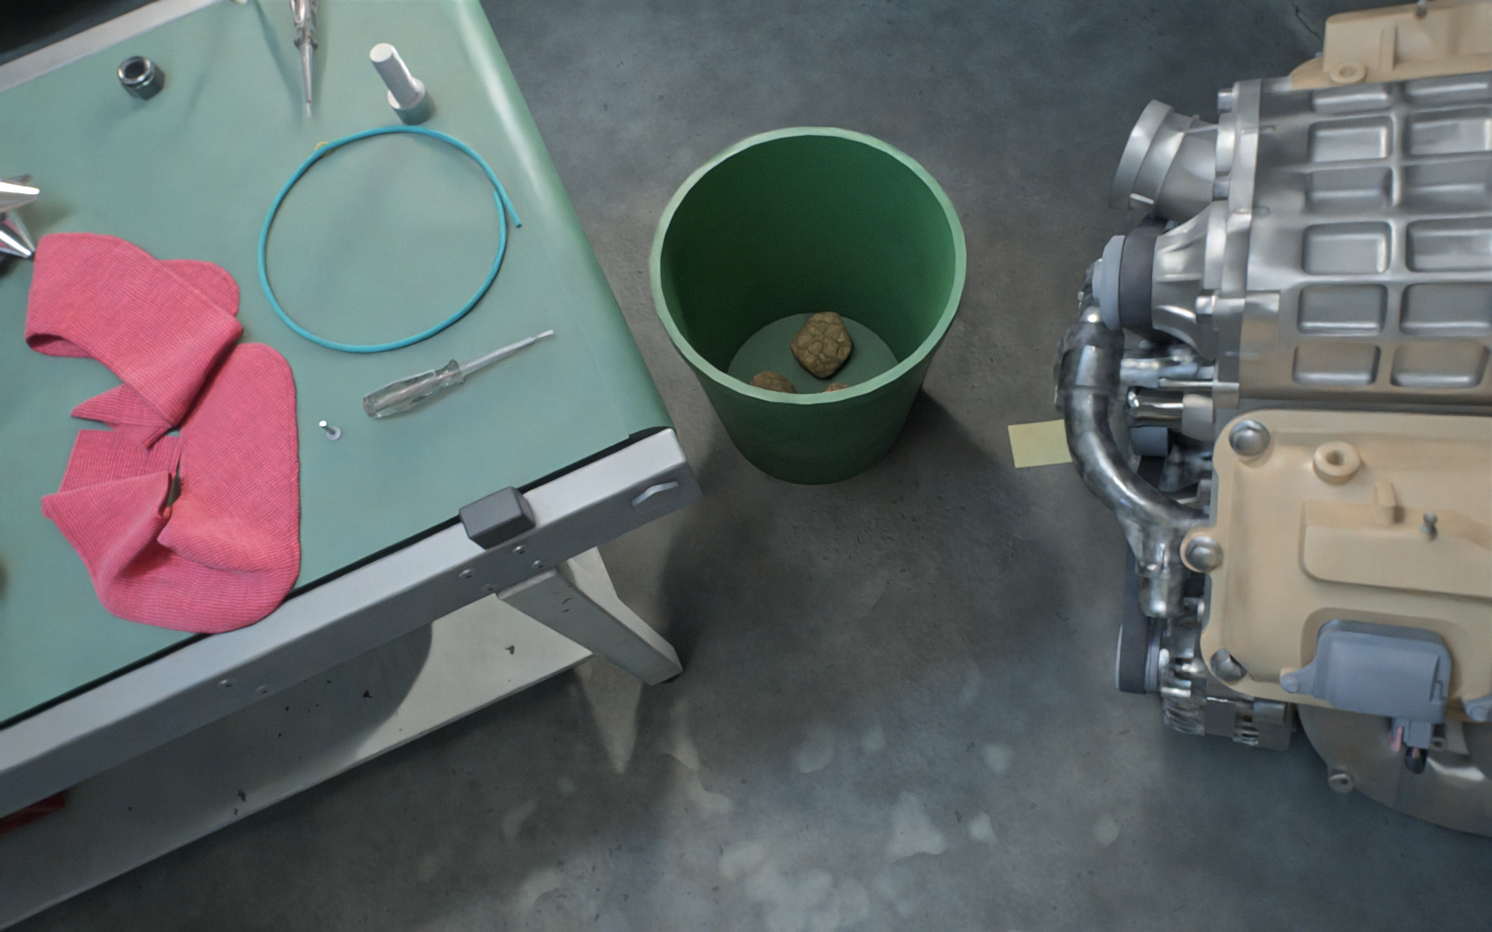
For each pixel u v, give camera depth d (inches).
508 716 54.78
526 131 30.24
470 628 47.67
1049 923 48.98
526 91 68.43
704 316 52.89
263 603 25.46
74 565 26.56
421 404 27.13
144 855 45.62
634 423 26.42
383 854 53.01
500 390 27.04
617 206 64.71
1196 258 34.05
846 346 57.39
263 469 26.82
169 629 25.72
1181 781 50.50
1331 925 47.78
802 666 54.18
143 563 25.91
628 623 39.75
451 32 31.26
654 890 51.19
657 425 26.65
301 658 26.75
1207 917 48.40
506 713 54.84
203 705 26.78
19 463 27.73
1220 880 48.87
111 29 32.78
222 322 27.98
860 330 59.76
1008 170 62.90
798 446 48.93
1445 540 28.95
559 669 46.69
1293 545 32.43
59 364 28.66
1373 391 32.65
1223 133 35.78
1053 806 50.70
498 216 28.67
